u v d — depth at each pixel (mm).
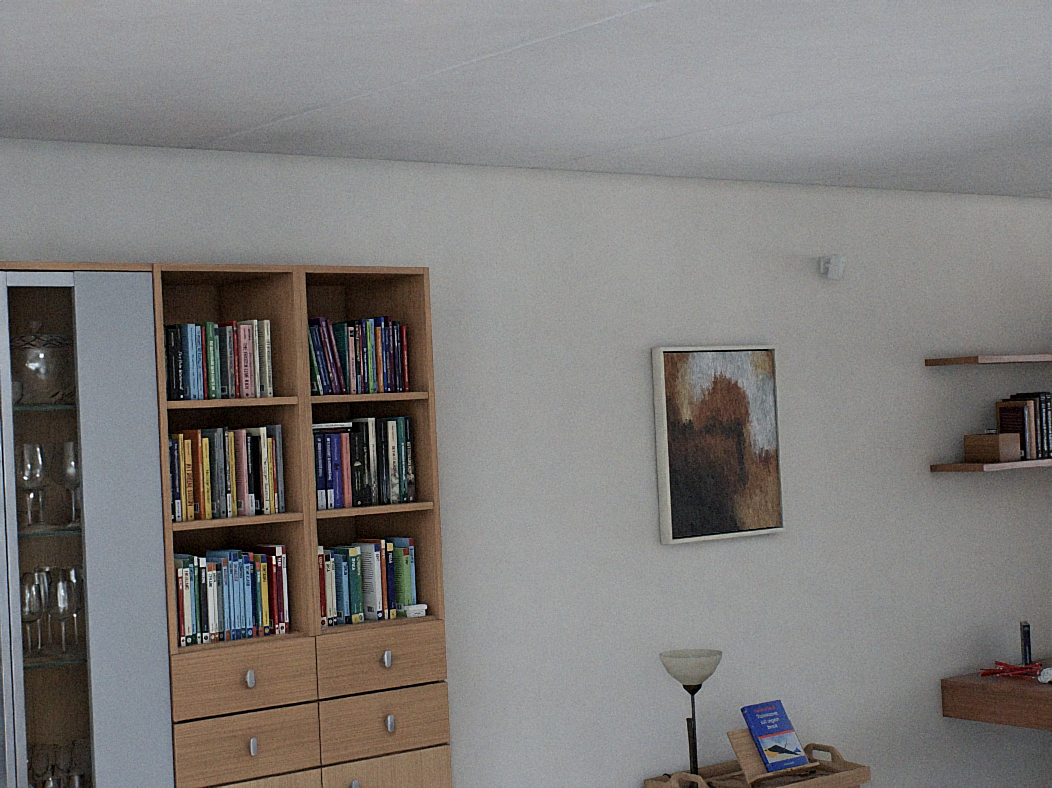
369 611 4878
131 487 4353
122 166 4830
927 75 4343
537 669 5619
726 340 6176
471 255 5528
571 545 5722
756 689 6196
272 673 4560
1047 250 7298
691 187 6104
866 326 6614
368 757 4745
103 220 4790
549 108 4565
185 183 4942
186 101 4230
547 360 5693
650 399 5952
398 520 5027
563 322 5739
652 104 4577
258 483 4629
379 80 4080
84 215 4758
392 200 5358
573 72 4092
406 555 4905
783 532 6307
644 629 5896
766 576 6248
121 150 4830
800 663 6333
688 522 5977
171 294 4879
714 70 4148
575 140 5131
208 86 4056
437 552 4886
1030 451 6861
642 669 5884
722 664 6103
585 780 5719
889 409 6673
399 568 4915
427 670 4849
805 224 6438
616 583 5830
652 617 5919
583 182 5813
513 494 5589
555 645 5667
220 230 5003
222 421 4958
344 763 4683
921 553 6750
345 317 5215
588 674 5744
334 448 4765
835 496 6477
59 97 4105
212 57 3739
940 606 6805
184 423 4887
